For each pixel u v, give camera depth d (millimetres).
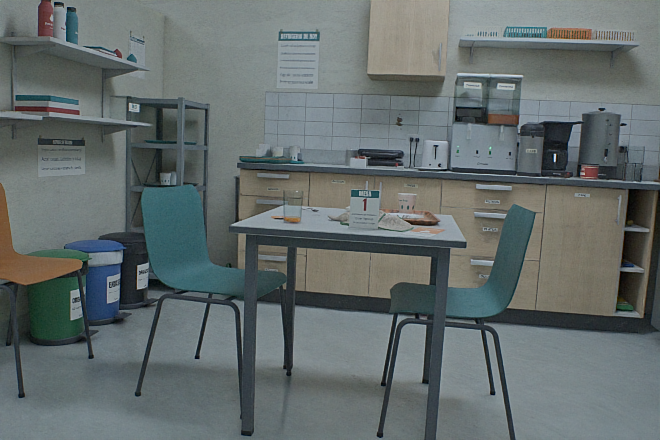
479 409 2205
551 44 3516
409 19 3518
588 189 3179
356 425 2037
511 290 1902
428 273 3391
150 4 4115
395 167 3398
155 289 3838
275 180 3494
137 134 3842
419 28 3513
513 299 3319
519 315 3390
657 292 3048
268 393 2276
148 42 3897
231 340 2890
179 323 3125
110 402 2116
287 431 1970
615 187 3131
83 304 2504
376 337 3044
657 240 3679
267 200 3482
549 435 2005
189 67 4114
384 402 1946
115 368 2445
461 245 1695
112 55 3039
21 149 2722
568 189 3198
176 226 2336
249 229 1794
